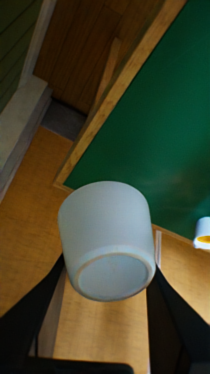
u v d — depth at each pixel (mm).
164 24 295
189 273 1071
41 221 884
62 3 909
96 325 799
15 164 939
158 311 141
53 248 857
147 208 171
